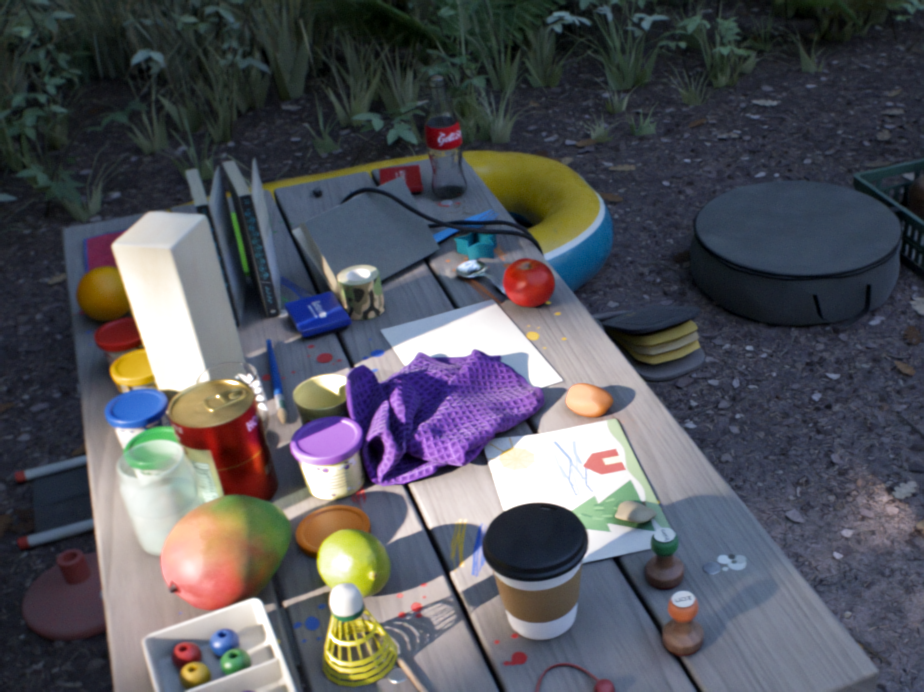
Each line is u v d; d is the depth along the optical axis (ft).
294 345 4.620
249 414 3.662
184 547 3.306
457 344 4.589
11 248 10.536
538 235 9.231
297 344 4.626
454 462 3.903
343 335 4.675
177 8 13.920
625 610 3.431
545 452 4.029
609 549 3.629
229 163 4.694
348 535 3.405
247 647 3.324
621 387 4.344
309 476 3.809
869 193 10.196
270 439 4.131
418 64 13.531
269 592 3.519
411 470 3.927
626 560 3.600
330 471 3.775
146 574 3.592
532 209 10.141
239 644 3.300
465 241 5.136
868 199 9.918
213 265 4.079
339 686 3.222
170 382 4.155
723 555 3.607
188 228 3.923
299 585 3.541
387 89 12.727
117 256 3.864
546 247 9.166
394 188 5.058
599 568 3.574
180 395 3.723
